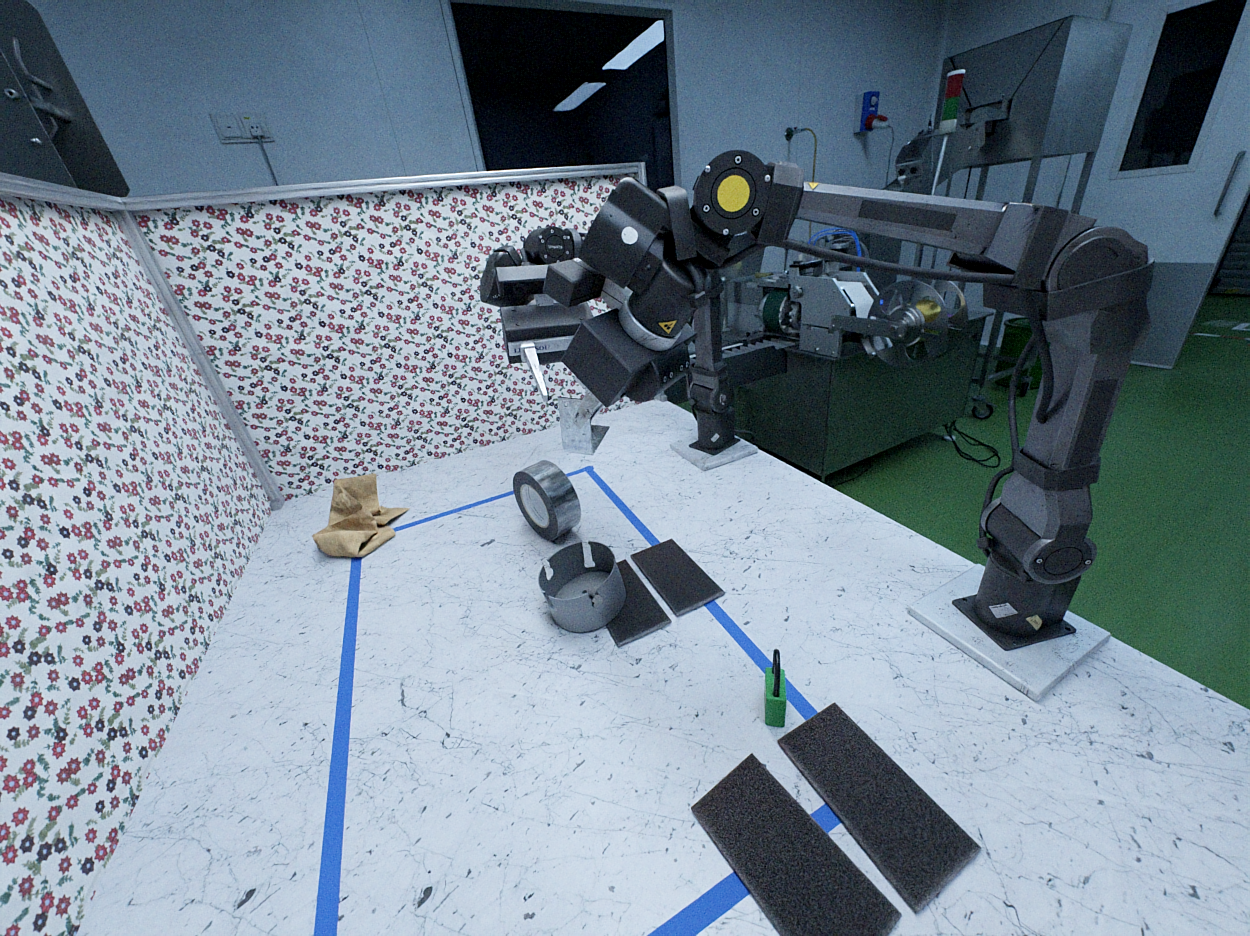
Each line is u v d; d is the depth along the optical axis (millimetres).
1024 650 503
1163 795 383
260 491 984
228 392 929
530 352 626
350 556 809
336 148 2127
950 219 341
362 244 939
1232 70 2397
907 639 548
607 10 2446
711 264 382
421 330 1045
